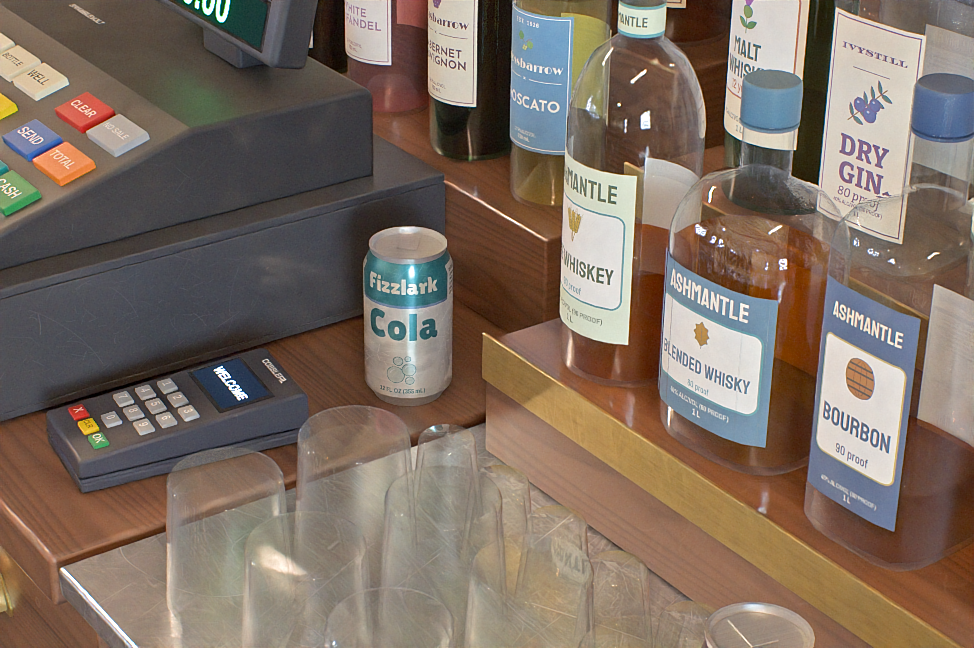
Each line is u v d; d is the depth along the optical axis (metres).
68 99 1.602
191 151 1.529
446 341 1.520
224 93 1.588
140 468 1.426
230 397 1.462
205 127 1.530
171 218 1.541
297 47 1.561
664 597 1.318
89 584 1.321
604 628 1.287
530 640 1.274
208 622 1.286
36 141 1.545
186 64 1.644
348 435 1.494
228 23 1.599
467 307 1.681
